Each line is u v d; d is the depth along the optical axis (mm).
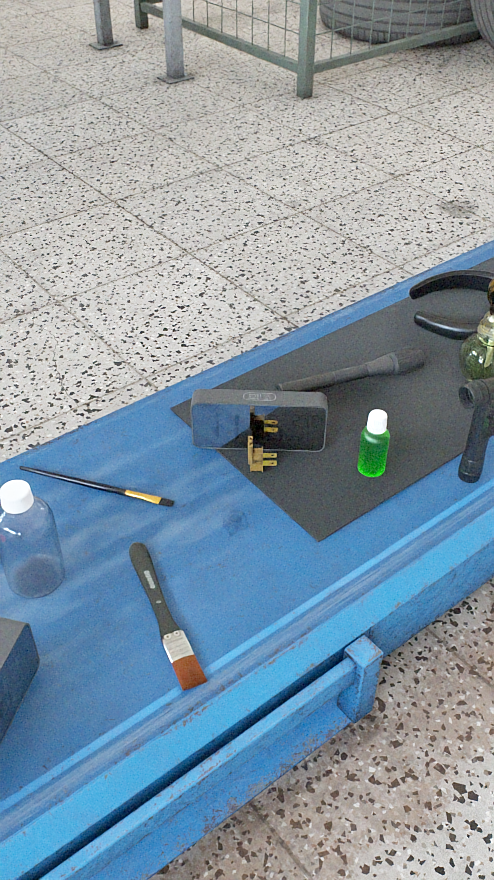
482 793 848
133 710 770
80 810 710
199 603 862
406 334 1226
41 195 1888
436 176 1970
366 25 2697
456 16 2643
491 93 2397
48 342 1450
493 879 785
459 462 1025
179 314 1518
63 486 992
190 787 745
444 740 891
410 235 1748
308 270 1638
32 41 2763
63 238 1735
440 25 2651
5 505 794
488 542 955
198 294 1570
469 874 789
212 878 786
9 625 750
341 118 2248
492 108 2307
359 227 1775
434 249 1703
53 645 823
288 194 1895
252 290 1581
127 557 909
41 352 1427
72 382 1364
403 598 891
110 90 2409
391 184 1936
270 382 1138
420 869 792
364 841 812
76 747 742
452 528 942
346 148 2094
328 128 2194
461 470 991
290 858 799
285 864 795
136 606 859
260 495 981
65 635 832
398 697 930
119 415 1092
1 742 742
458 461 1026
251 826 822
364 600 869
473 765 870
